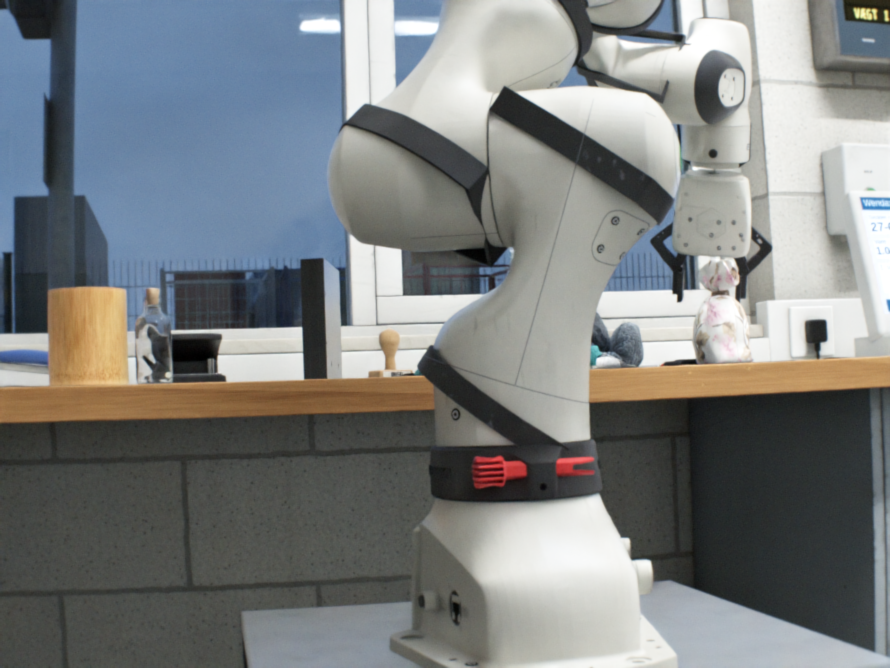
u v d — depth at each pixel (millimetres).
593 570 742
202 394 1226
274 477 1851
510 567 742
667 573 1975
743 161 1503
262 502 1844
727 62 1403
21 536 1761
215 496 1830
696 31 1454
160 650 1792
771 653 752
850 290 2088
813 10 2091
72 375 1217
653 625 873
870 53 2037
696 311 2141
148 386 1215
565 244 810
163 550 1806
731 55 1438
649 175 809
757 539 1742
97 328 1226
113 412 1205
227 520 1831
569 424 821
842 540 1501
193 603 1809
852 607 1472
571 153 806
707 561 1918
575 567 742
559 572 738
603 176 804
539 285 810
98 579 1781
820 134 2099
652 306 2124
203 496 1826
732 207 1515
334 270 1610
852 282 2090
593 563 747
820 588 1555
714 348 1425
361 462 1882
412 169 832
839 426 1510
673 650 784
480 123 829
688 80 1390
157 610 1797
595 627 728
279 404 1242
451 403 828
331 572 1858
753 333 2013
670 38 1436
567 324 822
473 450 810
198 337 1648
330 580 1857
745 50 1471
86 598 1775
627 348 1675
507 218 831
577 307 826
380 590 1872
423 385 1276
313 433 1870
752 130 2120
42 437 1780
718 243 1529
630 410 1982
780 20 2101
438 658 757
